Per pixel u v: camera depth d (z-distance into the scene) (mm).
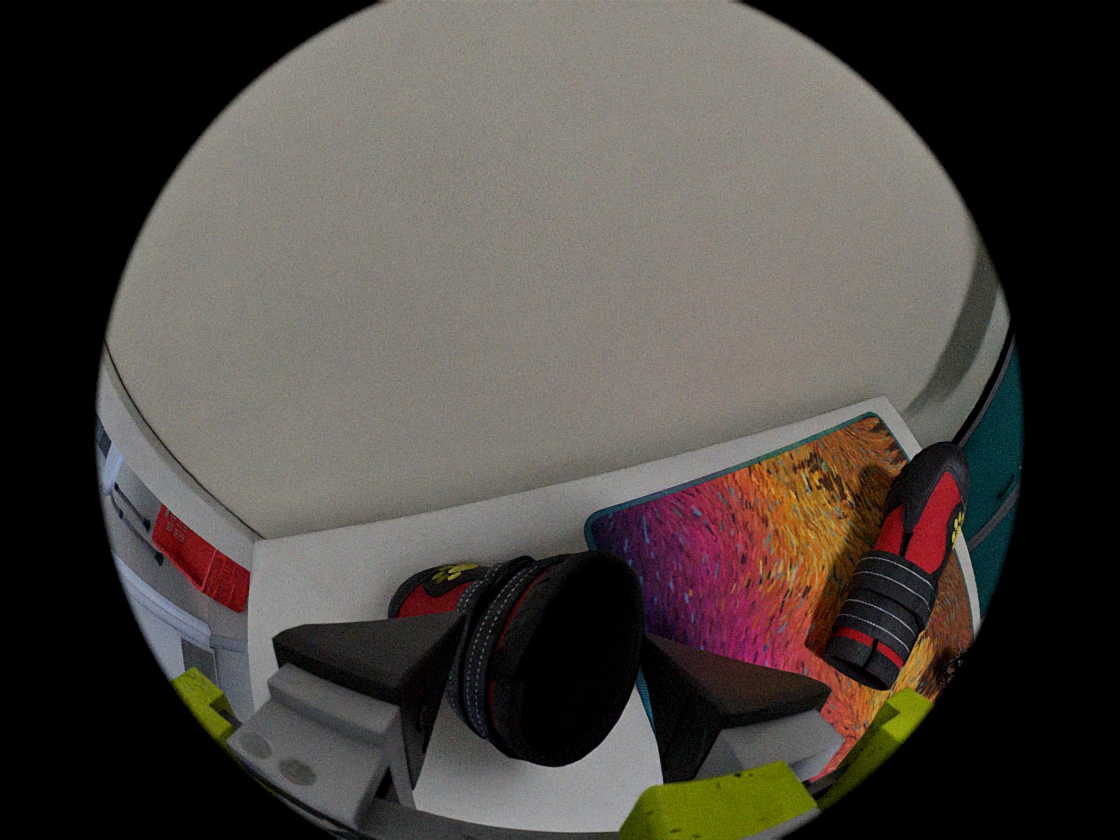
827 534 202
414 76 77
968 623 115
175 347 114
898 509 161
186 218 74
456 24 63
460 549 224
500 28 69
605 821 115
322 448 197
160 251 74
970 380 406
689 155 120
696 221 144
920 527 142
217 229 88
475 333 167
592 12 66
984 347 329
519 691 77
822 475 230
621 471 252
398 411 191
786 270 172
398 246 127
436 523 236
